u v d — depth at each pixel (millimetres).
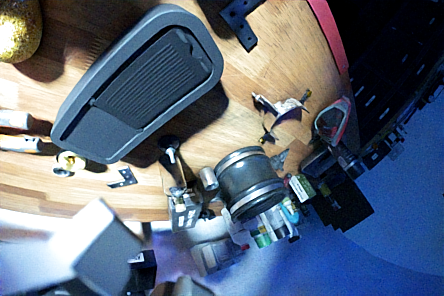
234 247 611
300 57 235
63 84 150
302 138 445
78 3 103
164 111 175
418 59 762
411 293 491
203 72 153
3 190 203
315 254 945
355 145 803
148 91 147
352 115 475
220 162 372
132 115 160
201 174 374
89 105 134
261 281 616
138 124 171
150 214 480
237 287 551
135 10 130
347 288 667
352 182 1280
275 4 163
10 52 79
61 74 141
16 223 248
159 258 514
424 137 1016
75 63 141
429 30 639
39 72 127
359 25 1140
